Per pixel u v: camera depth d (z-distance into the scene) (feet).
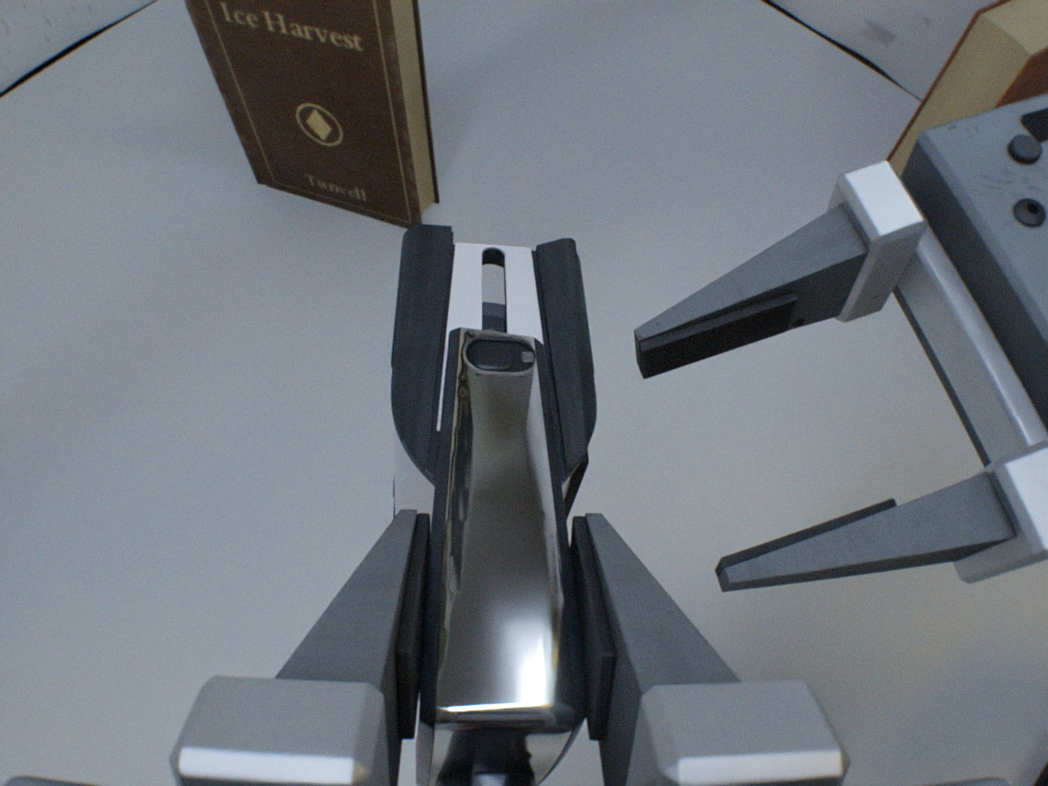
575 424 0.403
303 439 1.624
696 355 0.486
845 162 2.022
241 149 1.995
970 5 1.839
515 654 0.310
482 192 1.937
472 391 0.396
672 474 1.606
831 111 2.112
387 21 1.289
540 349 0.425
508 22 2.246
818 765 0.193
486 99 2.090
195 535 1.522
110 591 1.462
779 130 2.068
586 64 2.166
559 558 0.341
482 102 2.085
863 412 1.680
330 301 1.781
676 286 1.820
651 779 0.203
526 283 0.471
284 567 1.498
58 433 1.614
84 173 1.957
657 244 1.875
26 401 1.647
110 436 1.614
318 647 0.252
